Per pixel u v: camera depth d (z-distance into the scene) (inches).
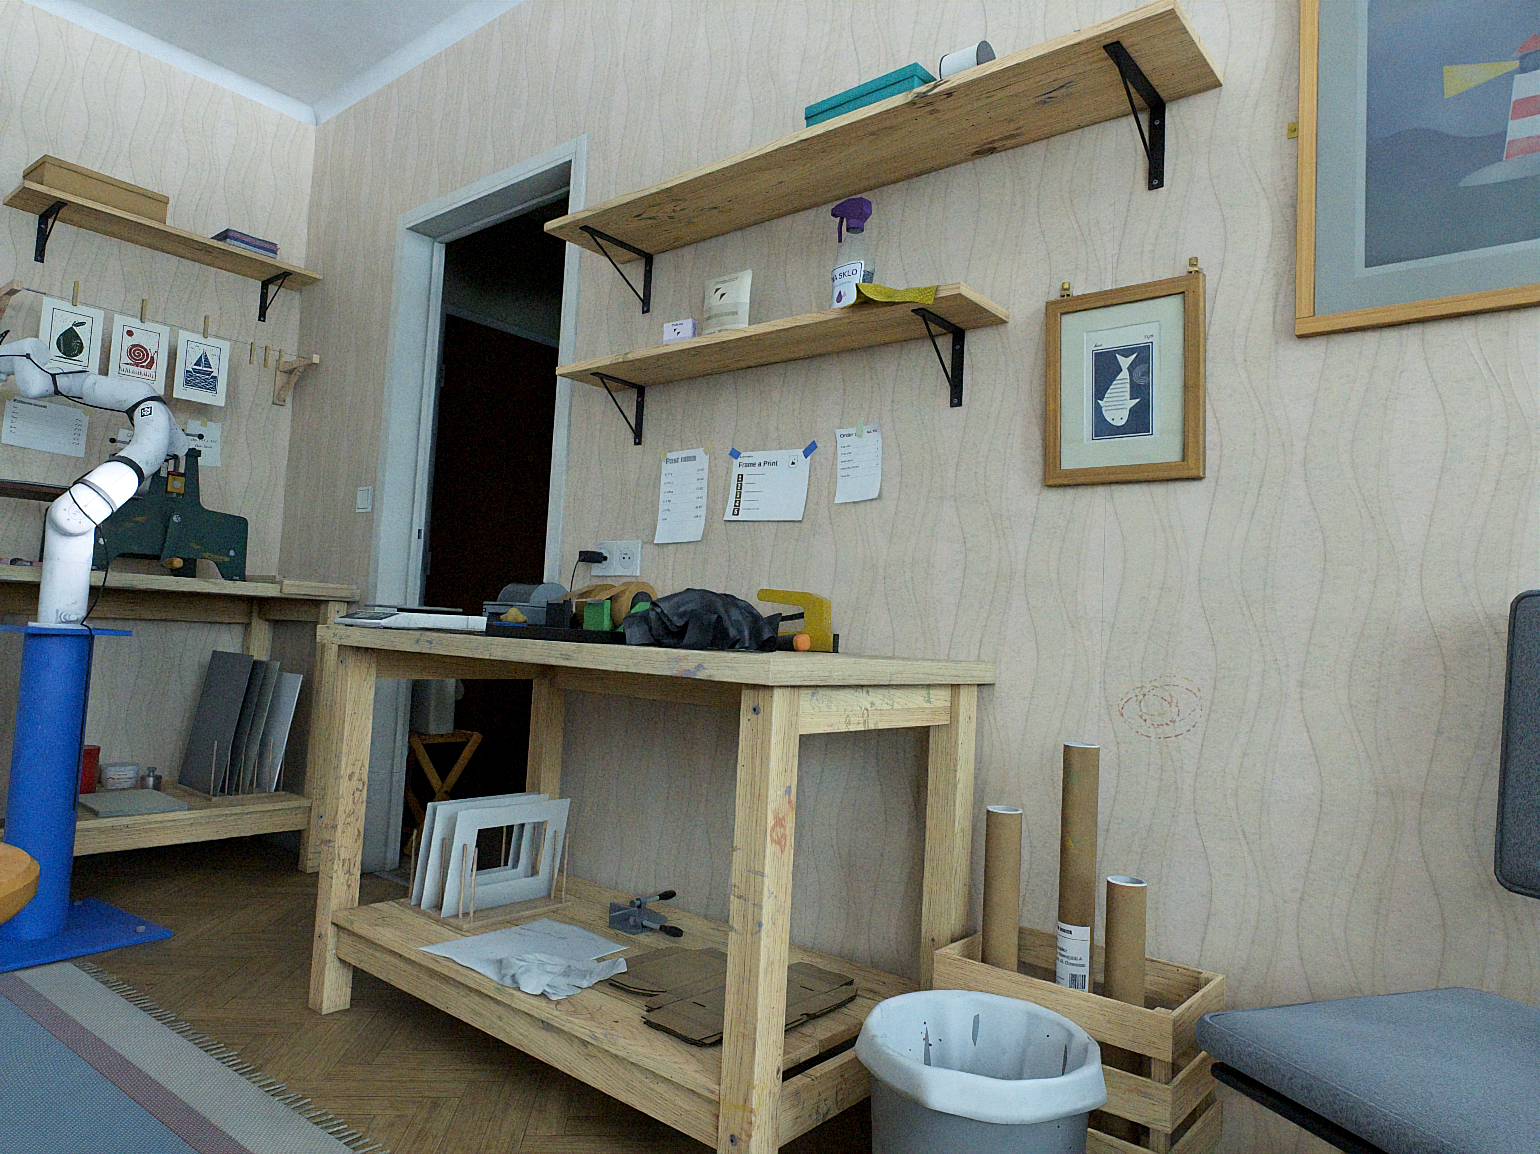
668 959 68.24
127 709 124.25
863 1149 60.45
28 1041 68.60
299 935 94.74
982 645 68.28
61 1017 72.81
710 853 82.59
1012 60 59.94
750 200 80.55
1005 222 69.94
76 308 112.18
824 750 76.05
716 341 77.30
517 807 78.82
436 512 156.25
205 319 122.45
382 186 128.61
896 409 74.49
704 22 91.80
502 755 153.90
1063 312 64.83
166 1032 71.19
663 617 58.19
